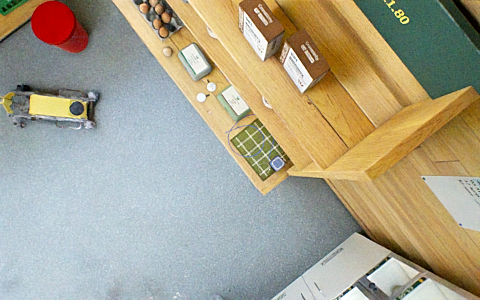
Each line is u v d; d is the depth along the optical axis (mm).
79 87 2390
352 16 817
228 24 868
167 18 1509
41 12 2119
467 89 580
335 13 873
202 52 1513
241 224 2354
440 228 1217
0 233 2350
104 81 2392
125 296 2335
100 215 2356
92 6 2413
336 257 2125
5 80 2392
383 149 613
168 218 2355
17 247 2347
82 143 2375
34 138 2376
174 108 2385
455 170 879
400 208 1444
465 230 1059
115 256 2345
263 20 736
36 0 2308
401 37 652
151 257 2345
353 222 2355
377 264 1710
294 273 2342
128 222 2354
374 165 574
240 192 2363
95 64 2397
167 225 2354
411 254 1777
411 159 1053
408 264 1526
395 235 1799
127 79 2393
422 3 553
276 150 1534
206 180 2366
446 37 557
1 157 2371
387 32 677
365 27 801
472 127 713
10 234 2350
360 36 844
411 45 642
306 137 857
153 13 1548
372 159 604
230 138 1539
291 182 2366
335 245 2349
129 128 2379
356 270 1805
